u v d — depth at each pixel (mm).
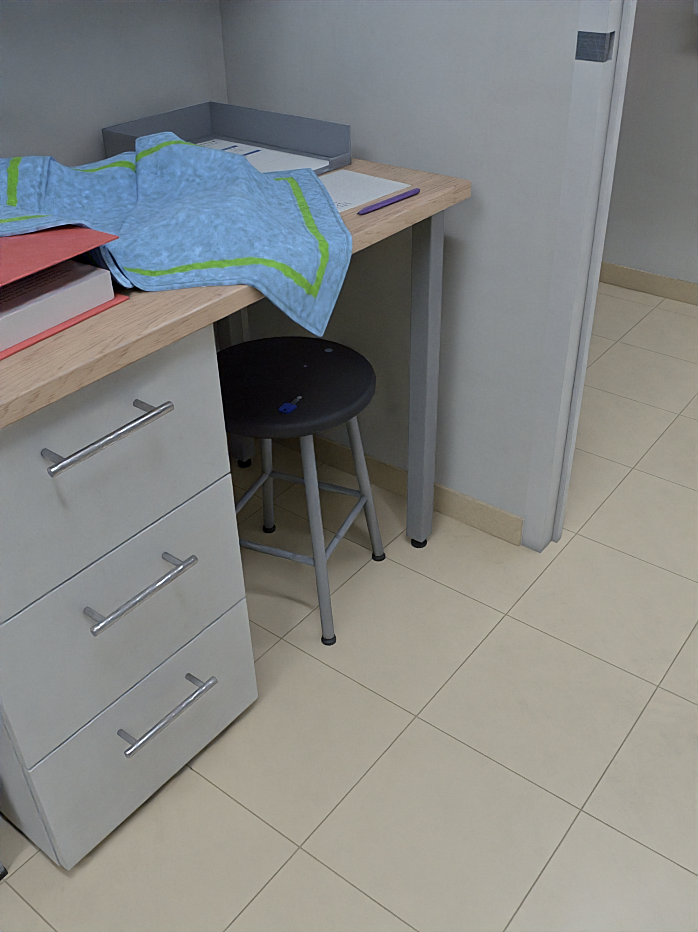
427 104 1465
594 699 1467
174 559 1124
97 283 1002
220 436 1149
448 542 1820
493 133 1415
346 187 1379
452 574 1738
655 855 1229
